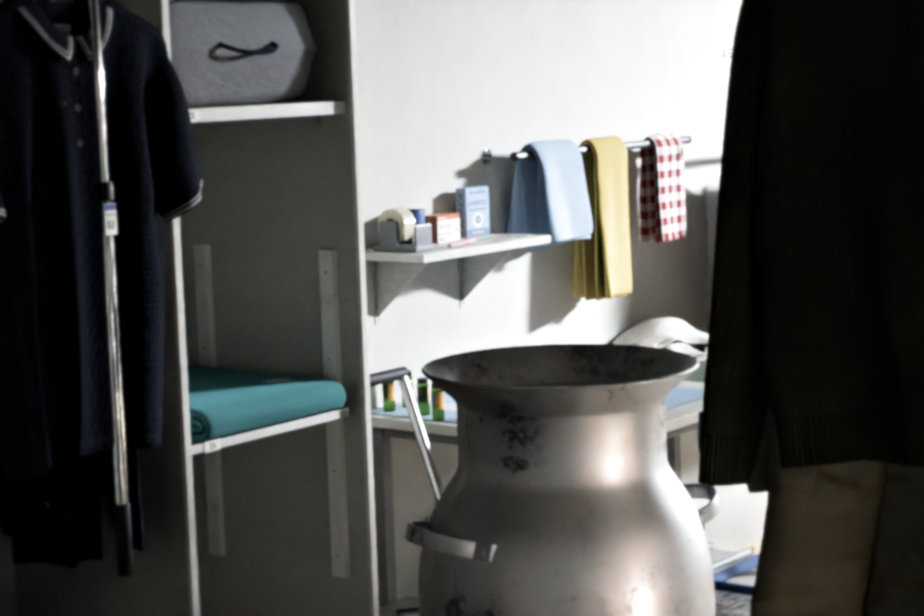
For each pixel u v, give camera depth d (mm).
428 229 5150
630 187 6293
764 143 2202
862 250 2174
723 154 2229
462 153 5575
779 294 2198
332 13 4333
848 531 2272
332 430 4461
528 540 1013
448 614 1038
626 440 1028
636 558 1015
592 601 1006
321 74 4375
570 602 1005
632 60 6263
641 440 1035
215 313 4670
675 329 6094
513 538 1016
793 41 2173
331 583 4546
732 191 2223
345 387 4445
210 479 4724
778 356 2208
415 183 5412
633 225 6319
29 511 3919
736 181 2222
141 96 3353
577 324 6089
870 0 2112
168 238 3921
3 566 4323
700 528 1063
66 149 3215
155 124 3418
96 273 3290
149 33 3391
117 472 3284
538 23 5840
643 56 6314
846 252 2181
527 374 1129
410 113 5379
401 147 5355
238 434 4138
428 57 5429
